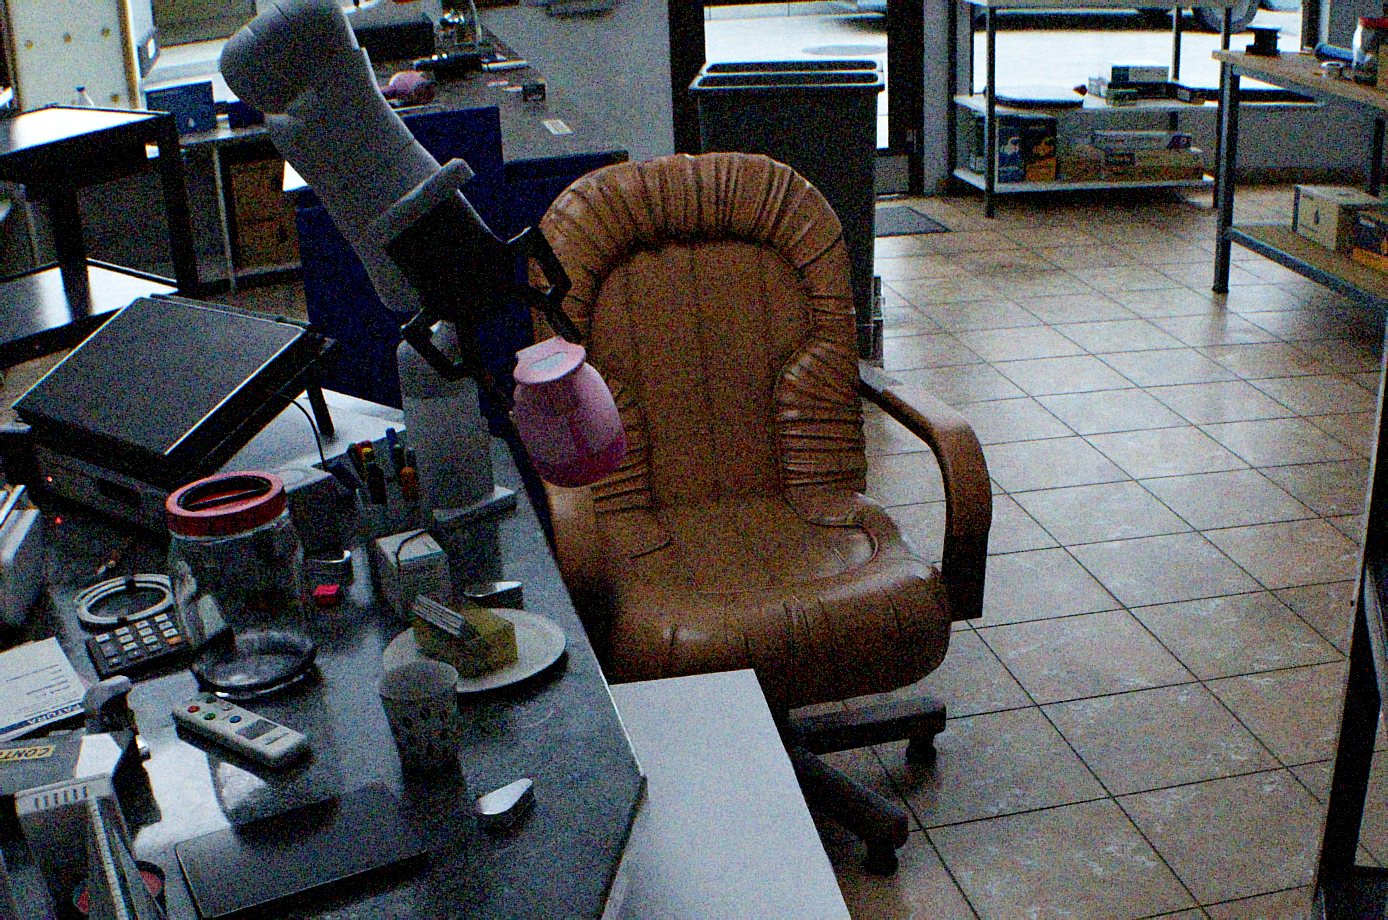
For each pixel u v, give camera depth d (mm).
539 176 3111
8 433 2182
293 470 1956
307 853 1393
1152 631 3387
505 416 3311
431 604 1677
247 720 1581
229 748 1569
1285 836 2747
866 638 2444
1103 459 4219
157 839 1442
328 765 1543
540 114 3609
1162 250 6151
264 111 1195
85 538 2051
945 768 2949
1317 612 3459
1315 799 2844
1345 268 5022
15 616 1796
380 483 1835
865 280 4448
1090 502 3973
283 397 1953
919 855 2723
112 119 3239
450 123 2977
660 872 1961
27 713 1633
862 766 2960
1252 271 5901
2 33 5695
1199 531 3827
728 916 1885
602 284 2664
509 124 3507
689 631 2399
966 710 3122
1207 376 4812
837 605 2437
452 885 1374
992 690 3185
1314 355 5013
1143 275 5818
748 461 2805
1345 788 2259
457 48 4934
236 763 1551
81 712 1637
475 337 1290
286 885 1353
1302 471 4155
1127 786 2888
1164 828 2775
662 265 2681
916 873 2681
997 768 2946
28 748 1502
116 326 2175
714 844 2008
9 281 3650
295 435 2139
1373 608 1928
